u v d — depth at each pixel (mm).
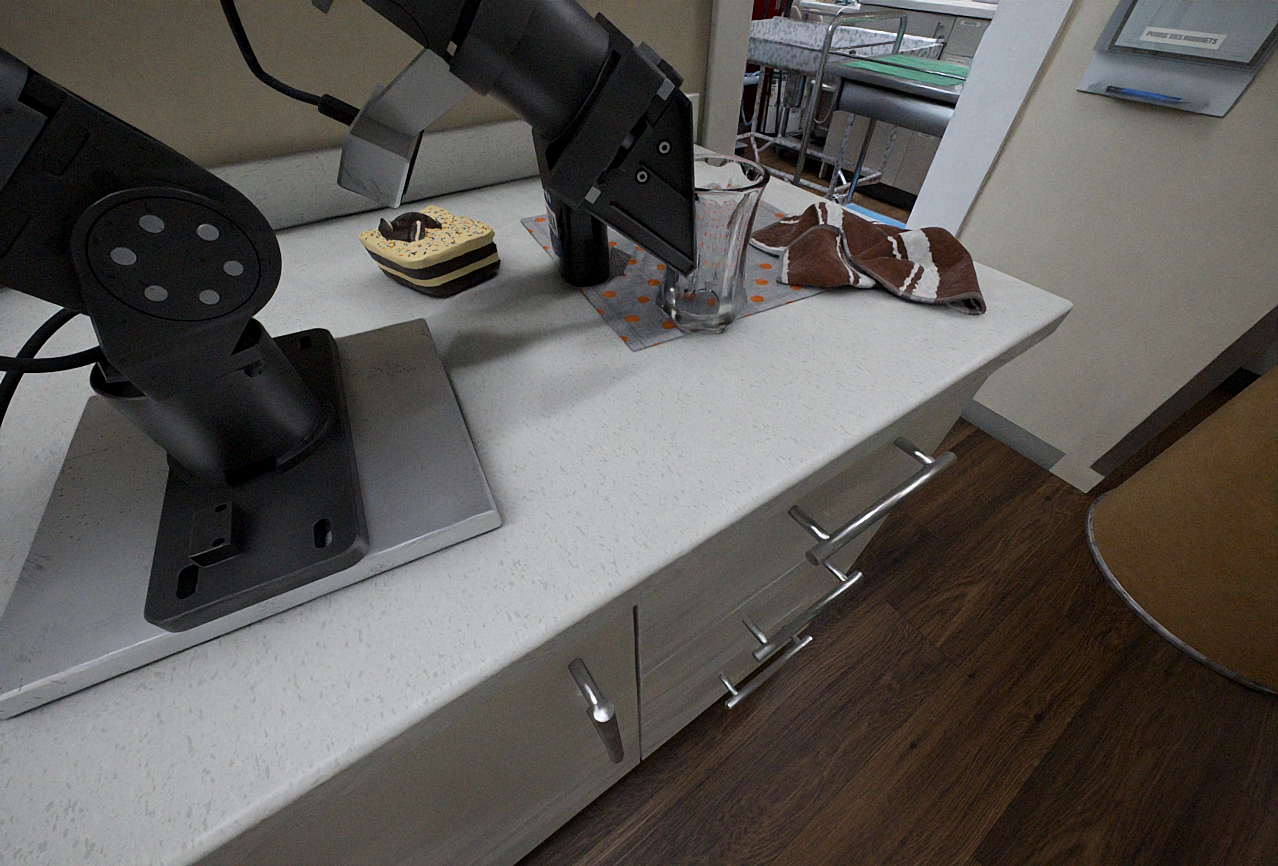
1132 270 1074
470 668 193
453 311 368
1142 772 907
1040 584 1165
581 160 224
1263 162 869
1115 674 1026
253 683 188
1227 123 882
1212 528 960
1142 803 874
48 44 333
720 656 603
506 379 314
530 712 316
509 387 309
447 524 221
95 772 168
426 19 195
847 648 1056
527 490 253
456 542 228
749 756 916
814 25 2337
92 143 140
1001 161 1182
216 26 369
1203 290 999
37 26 326
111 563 205
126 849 154
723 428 286
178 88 378
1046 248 1185
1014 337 355
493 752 324
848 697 988
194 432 199
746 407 299
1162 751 930
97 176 144
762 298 384
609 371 321
